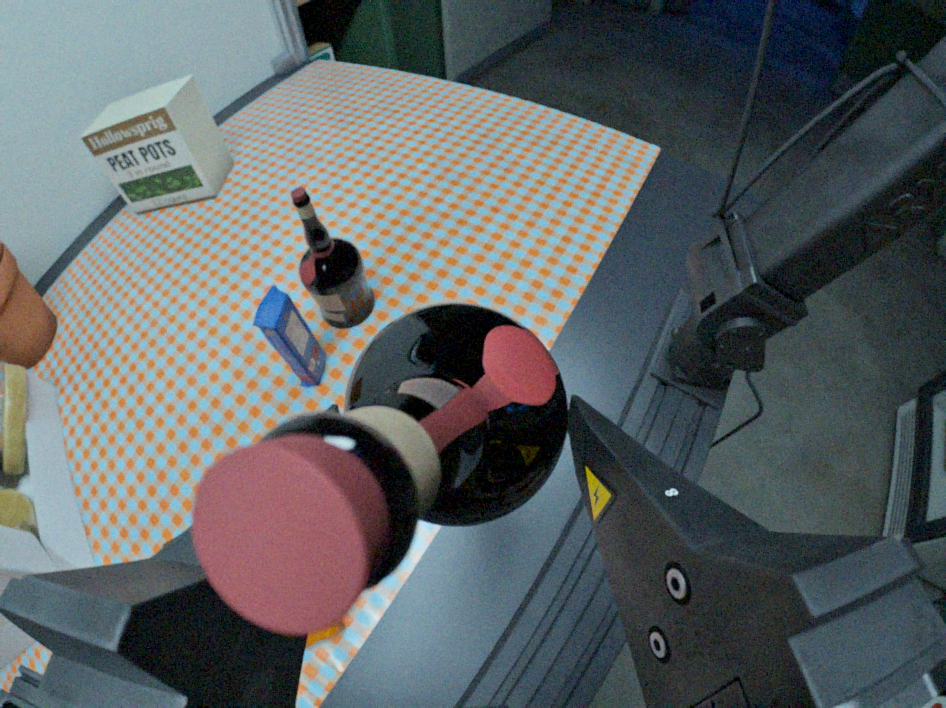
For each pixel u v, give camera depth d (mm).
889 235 158
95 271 503
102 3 372
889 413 1153
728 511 66
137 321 452
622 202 513
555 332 425
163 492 353
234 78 677
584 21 2664
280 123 639
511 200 515
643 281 454
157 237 523
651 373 355
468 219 501
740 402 1213
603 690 862
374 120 619
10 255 354
